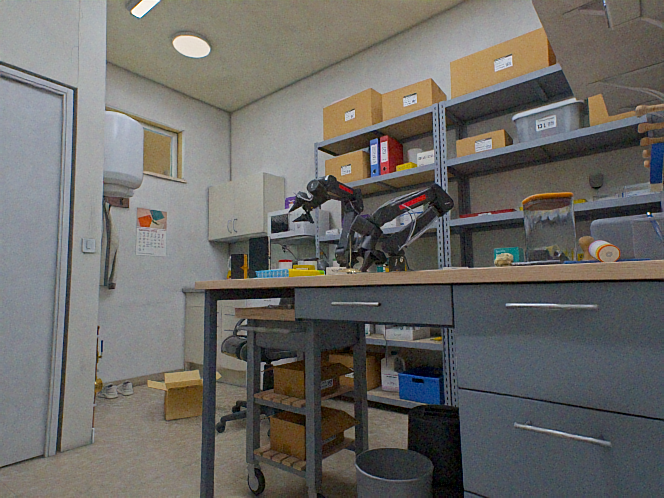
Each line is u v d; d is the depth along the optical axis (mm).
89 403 2371
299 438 1634
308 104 4048
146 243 3945
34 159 2273
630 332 814
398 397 2828
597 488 834
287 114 4233
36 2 2326
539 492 897
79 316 2359
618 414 819
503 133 2524
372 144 3118
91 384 2385
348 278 1227
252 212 4030
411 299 1116
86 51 2503
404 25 3325
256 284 1493
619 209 2331
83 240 2393
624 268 805
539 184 2665
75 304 2348
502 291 967
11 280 2155
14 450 2124
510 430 939
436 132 2714
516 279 926
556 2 971
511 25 2849
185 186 4322
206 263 4452
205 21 3246
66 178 2350
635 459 800
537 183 2673
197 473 1935
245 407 2782
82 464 2083
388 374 3002
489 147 2569
